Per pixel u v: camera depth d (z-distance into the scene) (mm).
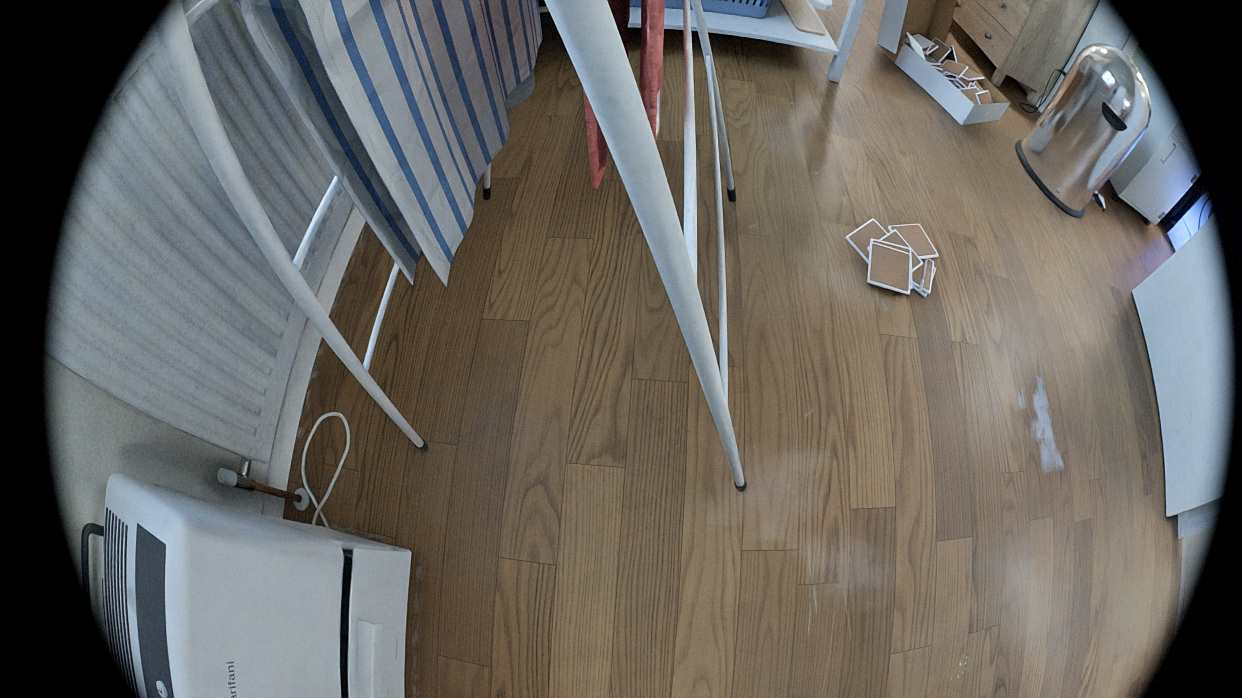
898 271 839
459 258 875
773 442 744
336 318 827
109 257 220
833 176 976
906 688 572
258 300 525
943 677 571
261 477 628
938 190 987
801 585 656
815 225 914
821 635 622
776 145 1009
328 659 376
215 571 235
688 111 272
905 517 691
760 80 1124
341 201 708
